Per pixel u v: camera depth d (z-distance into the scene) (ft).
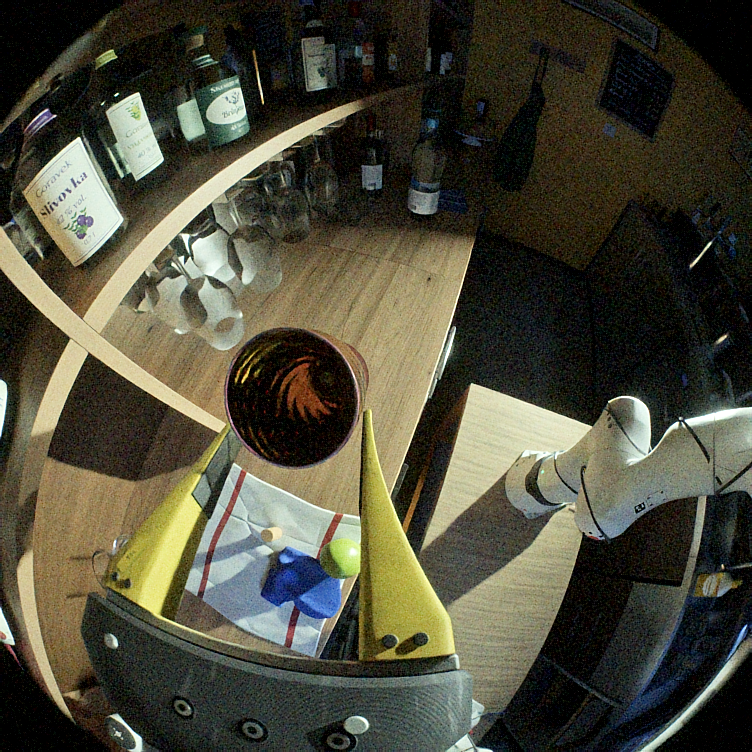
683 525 1.516
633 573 1.920
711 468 0.502
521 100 3.135
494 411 2.413
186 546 0.294
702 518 1.243
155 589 0.202
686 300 2.397
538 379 5.076
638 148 2.534
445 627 0.193
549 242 5.991
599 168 3.572
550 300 5.934
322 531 1.435
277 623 1.177
